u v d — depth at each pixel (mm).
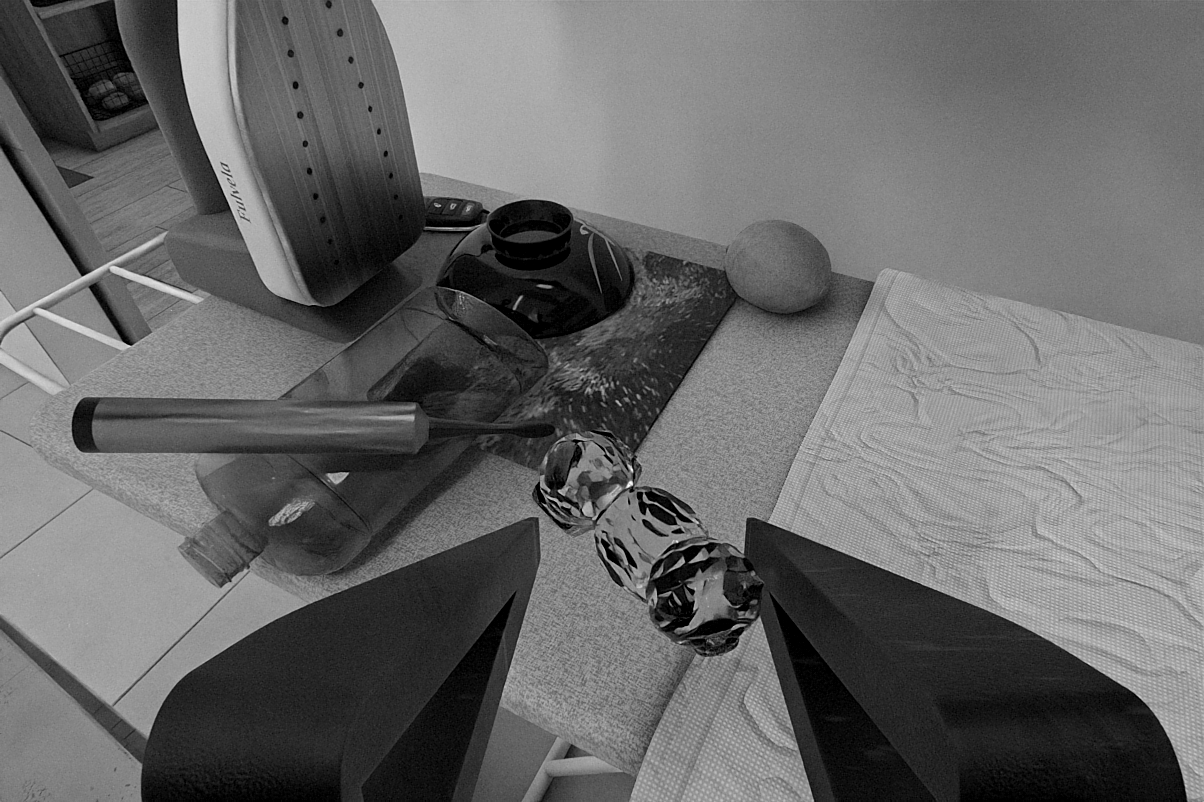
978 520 342
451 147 687
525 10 563
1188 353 412
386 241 448
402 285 487
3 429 1636
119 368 434
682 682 282
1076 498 350
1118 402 398
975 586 316
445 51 622
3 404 1696
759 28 492
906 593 96
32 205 1503
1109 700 67
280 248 393
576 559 331
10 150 1450
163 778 68
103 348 1729
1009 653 77
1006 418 390
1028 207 485
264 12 327
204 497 361
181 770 68
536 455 374
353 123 394
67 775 427
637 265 501
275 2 330
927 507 348
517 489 362
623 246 519
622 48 547
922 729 70
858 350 433
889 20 454
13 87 2664
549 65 584
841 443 378
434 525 346
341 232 412
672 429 391
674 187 603
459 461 376
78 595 1321
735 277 446
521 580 131
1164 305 485
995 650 78
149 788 68
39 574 1355
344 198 406
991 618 87
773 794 249
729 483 363
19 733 446
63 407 410
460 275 456
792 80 504
